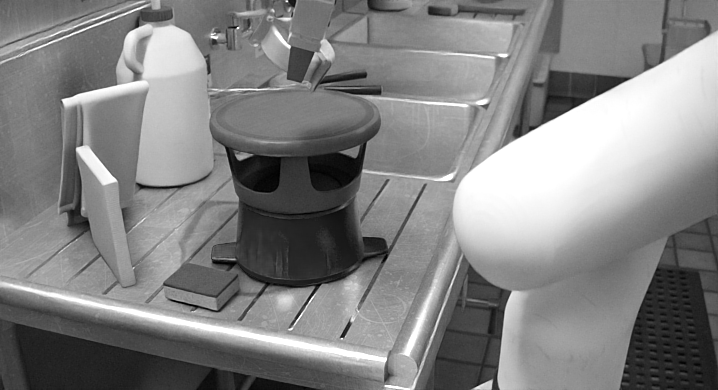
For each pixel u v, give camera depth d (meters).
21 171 1.168
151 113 1.253
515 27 2.494
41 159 1.212
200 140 1.312
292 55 0.804
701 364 2.226
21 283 0.959
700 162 0.473
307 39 0.779
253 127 0.967
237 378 2.192
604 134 0.512
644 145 0.494
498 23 2.513
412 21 2.595
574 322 0.620
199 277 0.993
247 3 1.784
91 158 1.032
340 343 0.847
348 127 0.964
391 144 1.807
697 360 2.245
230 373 1.716
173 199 1.272
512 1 2.842
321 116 1.003
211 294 0.957
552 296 0.641
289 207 0.979
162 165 1.291
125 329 0.913
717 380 2.158
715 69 0.456
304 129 0.959
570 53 4.591
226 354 0.896
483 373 2.241
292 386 2.196
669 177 0.489
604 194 0.508
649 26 4.385
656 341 2.344
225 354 0.897
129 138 1.129
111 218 0.974
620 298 0.621
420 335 0.865
